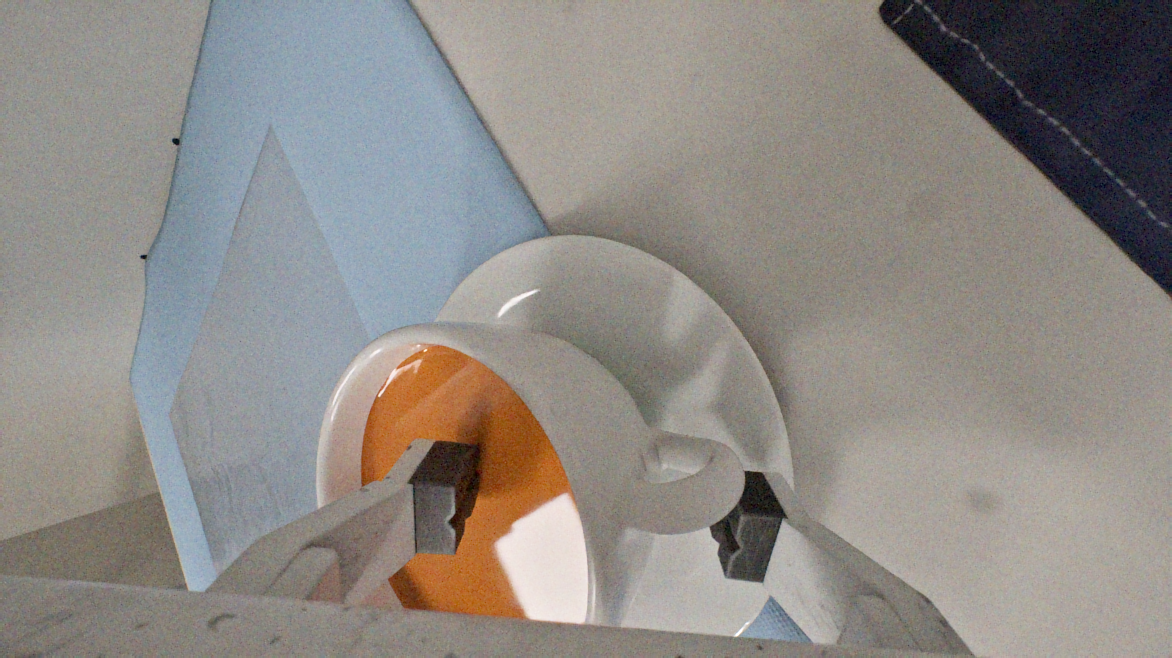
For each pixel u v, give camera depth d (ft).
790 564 0.268
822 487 0.391
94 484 2.647
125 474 2.743
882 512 0.367
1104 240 0.281
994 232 0.310
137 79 1.080
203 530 1.555
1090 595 0.302
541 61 0.516
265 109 0.928
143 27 1.004
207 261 1.234
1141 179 0.268
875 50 0.337
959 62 0.309
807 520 0.272
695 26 0.412
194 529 1.623
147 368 1.763
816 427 0.389
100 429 2.212
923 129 0.326
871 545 0.374
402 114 0.661
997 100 0.300
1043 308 0.300
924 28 0.318
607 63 0.468
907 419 0.350
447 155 0.614
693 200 0.430
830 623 0.246
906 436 0.352
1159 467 0.278
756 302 0.407
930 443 0.344
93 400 1.998
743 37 0.389
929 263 0.332
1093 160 0.278
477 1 0.564
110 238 1.389
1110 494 0.291
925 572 0.354
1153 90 0.262
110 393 2.019
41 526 2.745
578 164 0.502
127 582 2.880
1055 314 0.297
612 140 0.474
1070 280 0.291
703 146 0.419
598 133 0.483
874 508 0.370
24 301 1.417
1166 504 0.278
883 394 0.358
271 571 0.194
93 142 1.144
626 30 0.452
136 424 2.341
